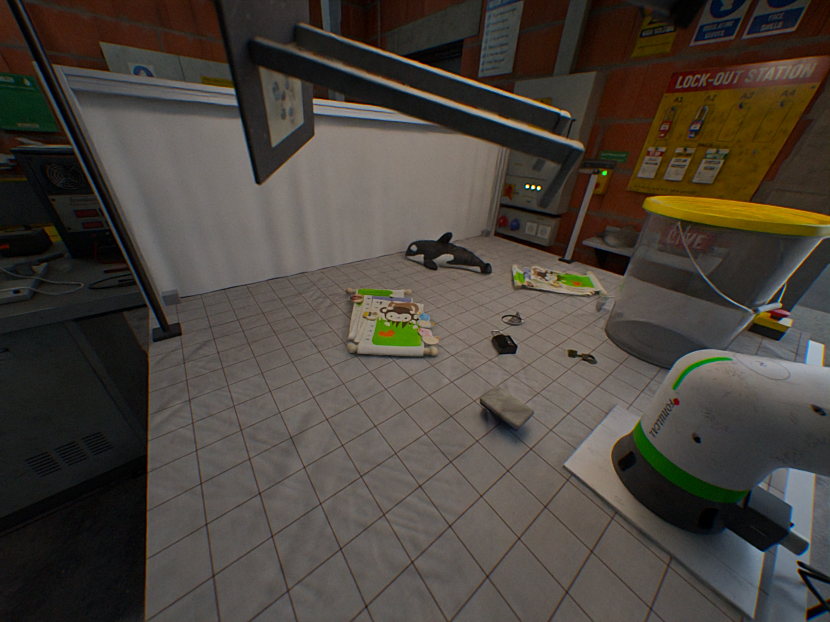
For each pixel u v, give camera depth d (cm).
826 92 114.2
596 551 40.7
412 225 143.2
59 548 107.5
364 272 121.6
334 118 102.3
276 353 74.1
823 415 32.8
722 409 35.7
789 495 49.1
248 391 62.9
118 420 117.8
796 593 38.2
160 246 88.3
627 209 172.8
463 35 222.1
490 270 123.4
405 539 40.8
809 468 35.0
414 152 127.1
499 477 49.0
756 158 130.4
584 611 35.4
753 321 93.8
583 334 88.0
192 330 81.1
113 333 129.9
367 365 71.7
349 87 22.4
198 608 34.2
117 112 72.4
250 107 23.8
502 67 206.0
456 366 72.8
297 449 51.8
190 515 42.3
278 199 102.1
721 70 131.4
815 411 33.2
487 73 215.6
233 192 93.3
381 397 63.0
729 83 130.6
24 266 97.2
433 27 240.5
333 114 97.4
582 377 71.4
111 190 74.0
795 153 123.1
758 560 40.0
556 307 102.2
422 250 130.3
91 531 112.3
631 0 18.6
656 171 157.1
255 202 98.6
